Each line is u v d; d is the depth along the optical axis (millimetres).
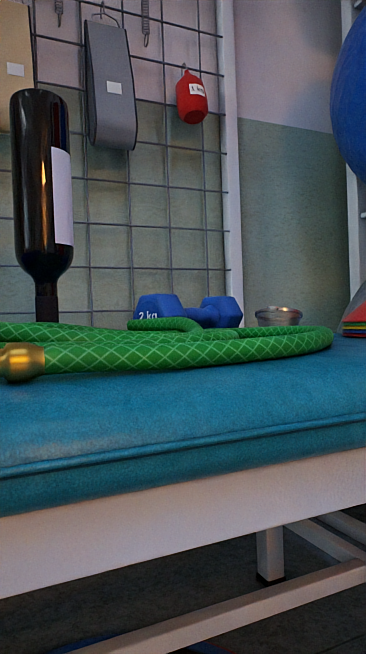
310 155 1335
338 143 1126
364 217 1299
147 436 217
